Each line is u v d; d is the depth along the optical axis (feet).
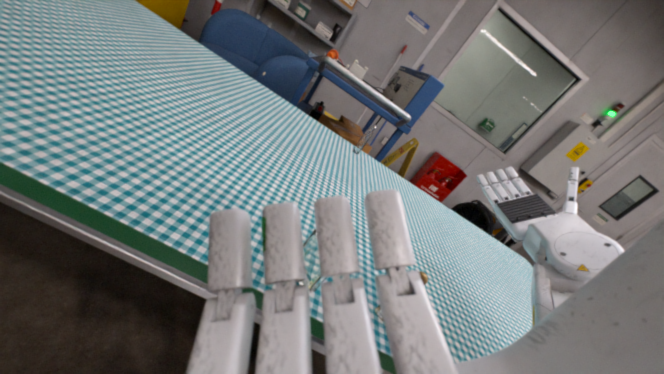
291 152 2.126
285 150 2.092
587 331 0.313
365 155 3.263
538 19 9.092
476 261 2.626
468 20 9.236
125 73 1.639
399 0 9.118
